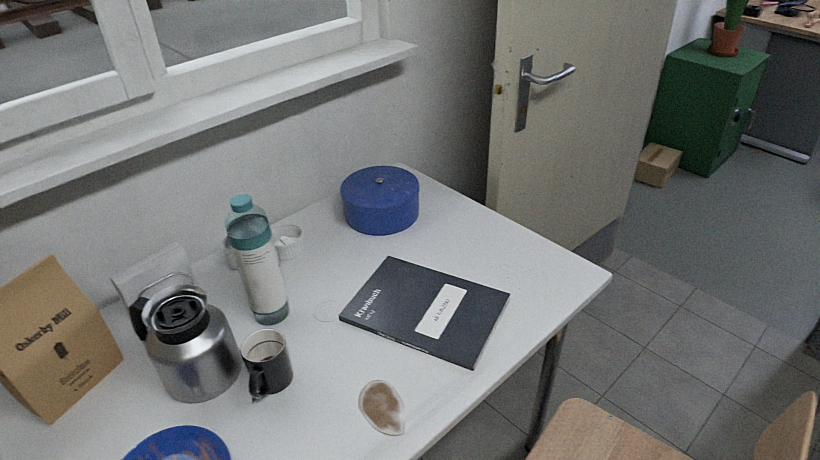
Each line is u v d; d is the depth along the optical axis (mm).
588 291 1110
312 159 1371
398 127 1541
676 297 2097
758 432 1602
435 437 857
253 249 937
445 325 1029
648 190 2727
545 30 1256
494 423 1680
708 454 1555
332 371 967
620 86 1644
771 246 2328
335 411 898
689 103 2691
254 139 1224
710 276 2187
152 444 839
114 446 851
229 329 925
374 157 1527
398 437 855
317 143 1359
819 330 1760
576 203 1813
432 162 1724
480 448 1612
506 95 1271
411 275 1149
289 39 1224
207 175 1180
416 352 996
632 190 2731
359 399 916
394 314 1057
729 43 2594
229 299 1128
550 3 1222
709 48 2675
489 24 1618
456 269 1182
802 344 1872
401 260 1190
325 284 1157
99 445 853
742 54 2661
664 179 2713
